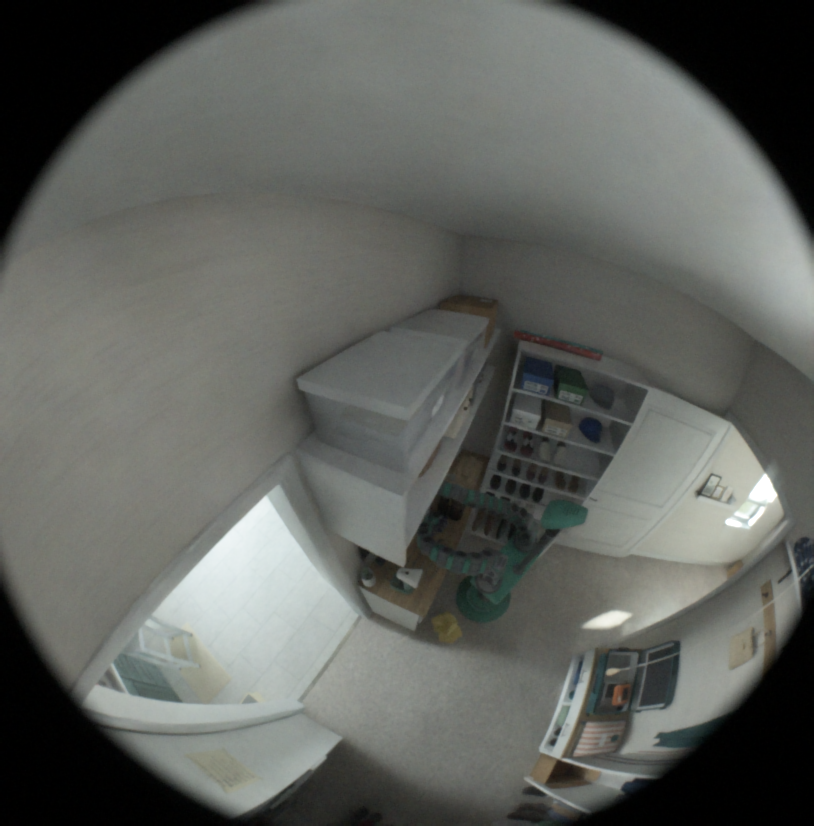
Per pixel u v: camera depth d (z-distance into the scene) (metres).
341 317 0.699
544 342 1.416
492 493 2.231
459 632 1.642
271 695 1.023
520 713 0.941
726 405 0.924
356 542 0.857
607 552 2.076
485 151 0.215
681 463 1.268
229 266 0.348
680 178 0.074
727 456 1.021
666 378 1.202
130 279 0.187
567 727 0.576
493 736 0.791
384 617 1.832
